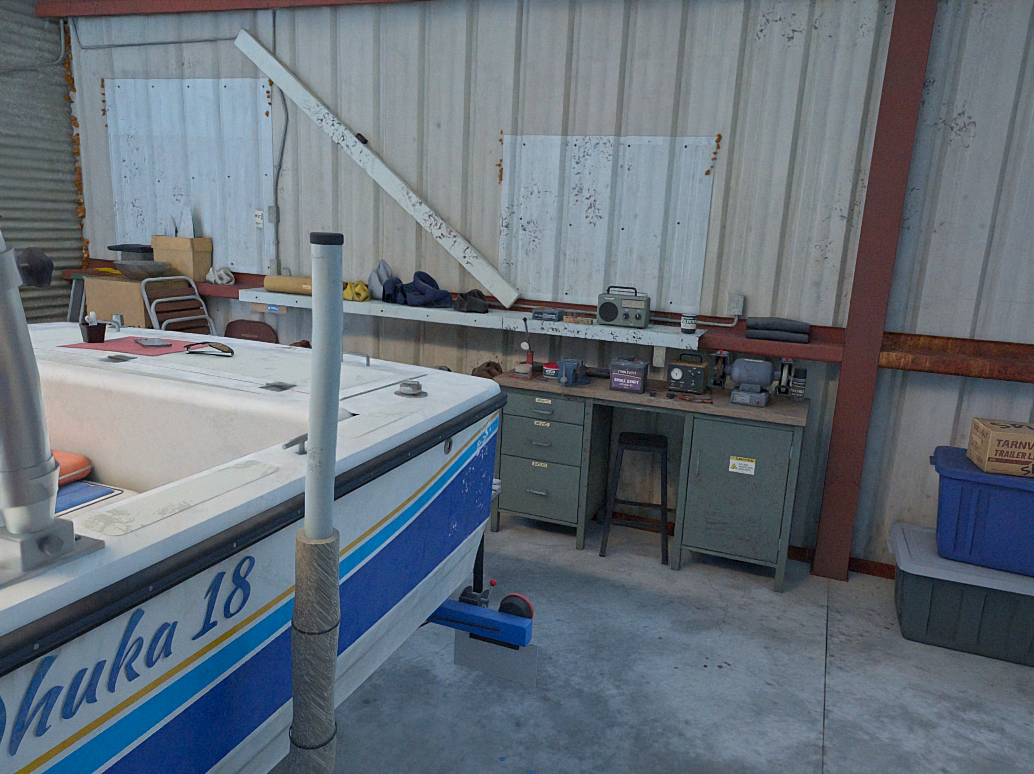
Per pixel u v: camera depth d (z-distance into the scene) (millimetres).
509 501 4355
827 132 3868
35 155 5443
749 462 3812
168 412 1987
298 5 4565
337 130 4789
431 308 4556
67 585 1008
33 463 974
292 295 4844
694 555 4255
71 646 1021
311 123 4951
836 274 3967
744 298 4138
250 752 1512
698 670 3176
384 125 4760
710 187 4112
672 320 4296
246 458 1495
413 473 1900
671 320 4298
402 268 4898
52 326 2951
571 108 4343
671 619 3565
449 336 4864
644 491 4601
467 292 4573
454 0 4453
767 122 3956
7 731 961
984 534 3352
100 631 1061
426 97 4656
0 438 944
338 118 4813
